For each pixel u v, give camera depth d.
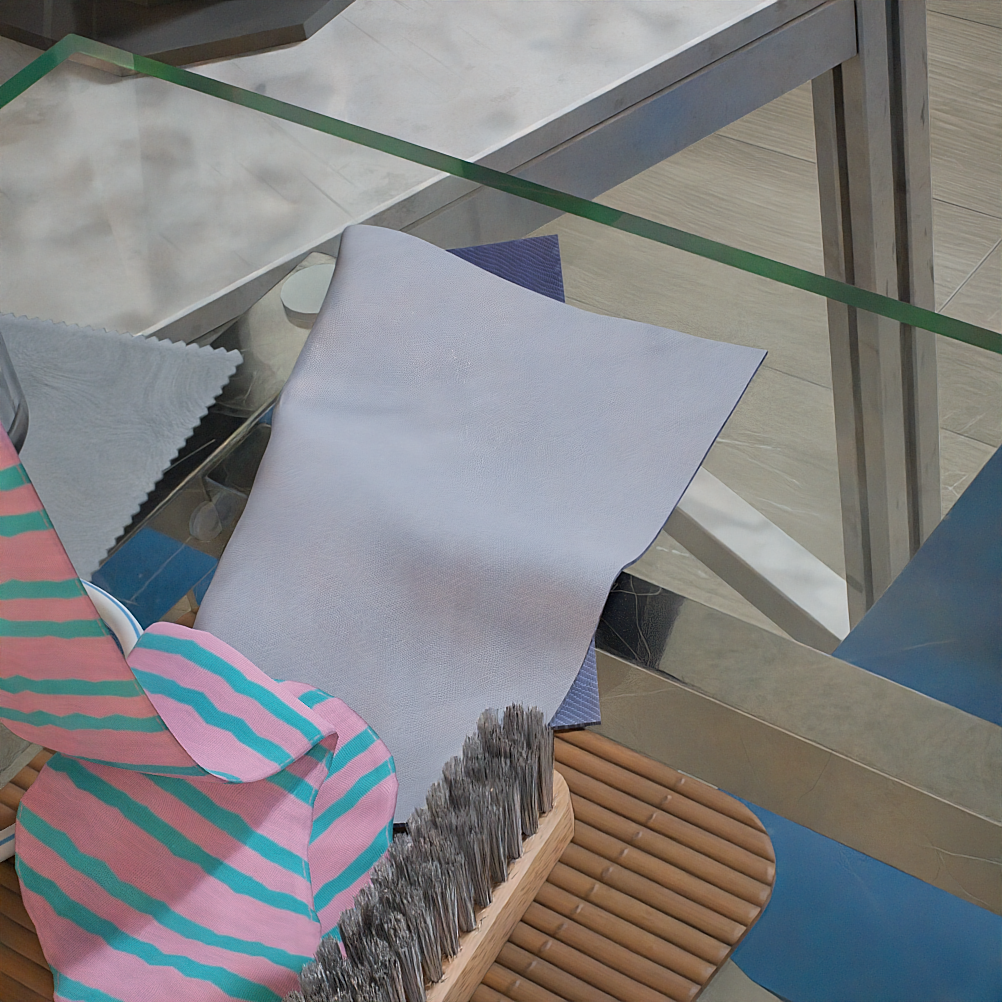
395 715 0.667
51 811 0.650
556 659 0.670
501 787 0.600
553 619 0.673
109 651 0.595
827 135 1.196
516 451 0.738
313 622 0.677
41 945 0.630
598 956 0.605
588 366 0.761
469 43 1.095
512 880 0.610
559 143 1.057
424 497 0.706
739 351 0.758
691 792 0.638
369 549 0.688
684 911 0.611
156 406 0.783
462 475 0.727
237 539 0.700
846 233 1.235
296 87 1.091
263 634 0.673
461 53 1.090
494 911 0.604
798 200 2.011
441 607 0.680
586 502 0.716
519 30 1.097
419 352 0.765
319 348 0.759
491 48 1.090
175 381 0.791
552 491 0.720
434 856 0.593
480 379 0.763
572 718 0.659
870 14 1.125
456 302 0.776
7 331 0.822
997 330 1.863
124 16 1.137
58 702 0.621
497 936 0.606
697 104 1.095
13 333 0.821
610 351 0.765
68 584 0.586
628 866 0.624
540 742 0.612
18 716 0.639
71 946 0.627
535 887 0.619
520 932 0.614
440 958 0.589
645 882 0.619
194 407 0.780
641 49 1.072
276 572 0.685
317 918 0.614
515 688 0.667
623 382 0.755
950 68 2.110
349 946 0.574
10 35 1.152
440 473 0.725
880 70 1.149
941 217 1.968
